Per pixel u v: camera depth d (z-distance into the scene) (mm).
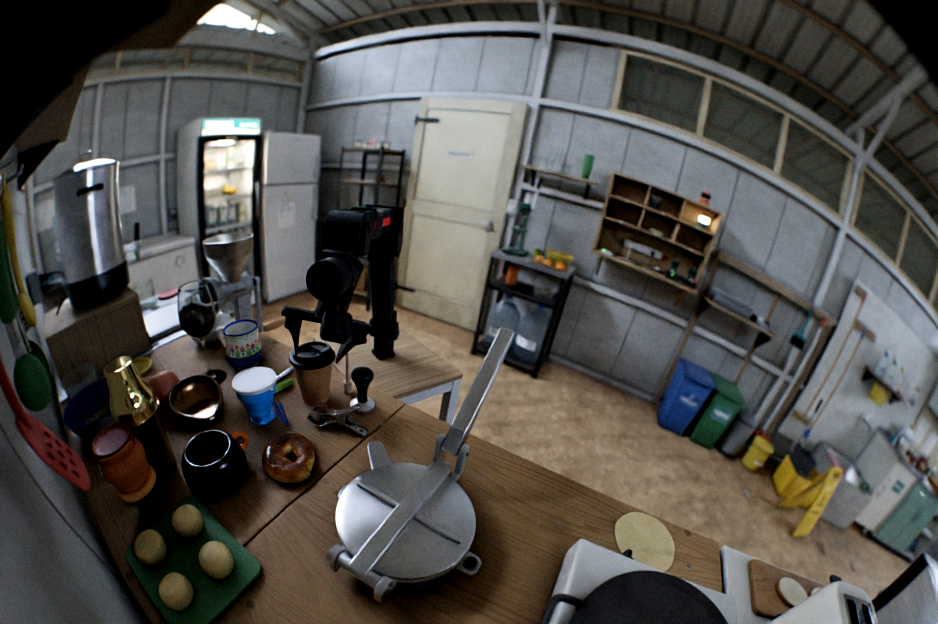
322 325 487
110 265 539
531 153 2242
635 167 1941
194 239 2061
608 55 1525
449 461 603
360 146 2500
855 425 1636
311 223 3096
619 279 2430
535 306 2885
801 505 1788
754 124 1592
